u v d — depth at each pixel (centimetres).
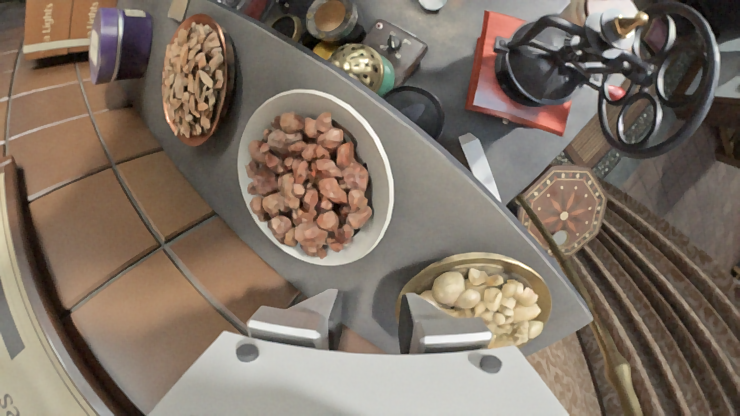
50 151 5.8
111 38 6.7
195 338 9.4
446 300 9.7
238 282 13.8
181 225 13.0
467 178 9.3
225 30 8.9
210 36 8.0
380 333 15.6
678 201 78.4
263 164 9.6
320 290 15.3
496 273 10.3
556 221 70.5
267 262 15.9
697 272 24.7
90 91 10.6
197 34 8.0
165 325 8.6
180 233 12.9
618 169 93.1
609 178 97.6
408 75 35.3
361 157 9.5
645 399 22.1
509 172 39.5
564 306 10.4
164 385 6.4
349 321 16.0
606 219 75.8
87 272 6.2
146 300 8.5
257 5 33.2
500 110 25.4
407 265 12.2
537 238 75.6
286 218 10.5
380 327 15.3
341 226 10.2
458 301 9.5
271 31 8.8
